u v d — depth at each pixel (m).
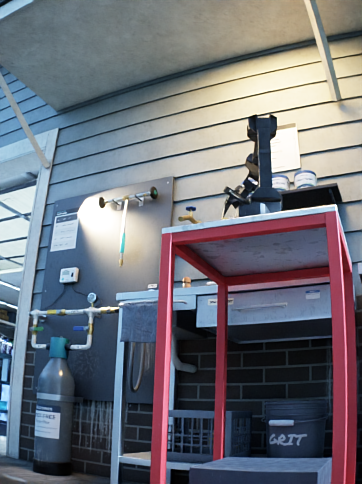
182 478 1.986
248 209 1.226
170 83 2.903
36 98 3.530
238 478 1.018
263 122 1.467
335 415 0.911
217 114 2.639
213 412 1.578
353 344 1.353
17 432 2.470
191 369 2.106
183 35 2.572
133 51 2.714
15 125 3.520
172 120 2.778
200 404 2.087
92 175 2.918
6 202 4.451
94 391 2.334
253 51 2.671
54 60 2.781
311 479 0.947
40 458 2.066
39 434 2.118
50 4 2.318
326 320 1.572
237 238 1.272
